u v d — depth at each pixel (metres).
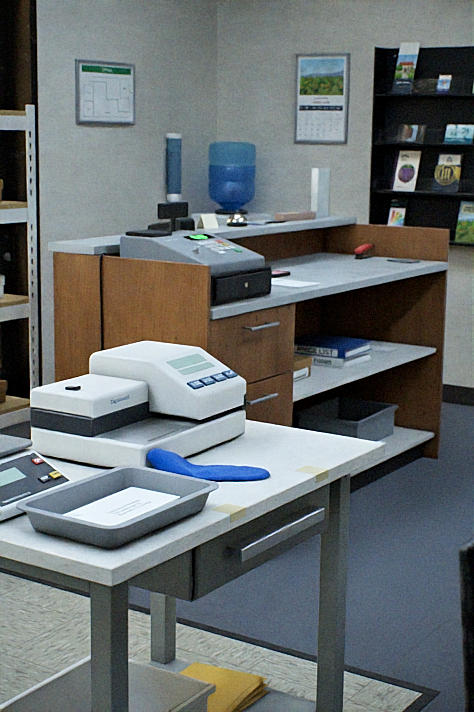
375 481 5.033
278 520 2.323
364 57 6.487
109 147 6.278
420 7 6.272
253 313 3.966
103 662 1.944
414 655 3.370
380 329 5.448
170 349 2.605
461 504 4.740
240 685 2.712
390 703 3.086
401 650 3.401
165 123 6.653
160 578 2.148
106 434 2.368
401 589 3.853
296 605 3.711
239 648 3.399
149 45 6.459
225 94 7.003
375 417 5.124
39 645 3.399
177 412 2.465
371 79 6.483
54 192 5.966
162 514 1.989
